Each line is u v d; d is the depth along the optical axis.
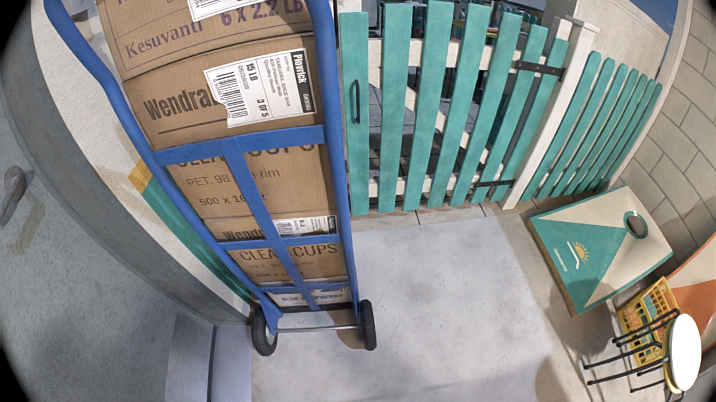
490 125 0.936
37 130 0.171
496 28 2.002
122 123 0.259
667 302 0.717
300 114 0.352
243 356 0.839
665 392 0.436
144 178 0.460
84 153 0.276
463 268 1.128
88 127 0.280
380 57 0.717
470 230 1.276
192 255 0.642
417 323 0.961
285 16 0.250
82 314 0.297
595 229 1.072
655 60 0.690
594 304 0.849
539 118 0.923
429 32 0.649
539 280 1.055
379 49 0.696
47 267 0.226
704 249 0.523
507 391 0.733
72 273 0.298
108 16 0.162
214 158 0.387
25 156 0.174
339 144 0.363
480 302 1.008
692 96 0.556
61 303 0.243
